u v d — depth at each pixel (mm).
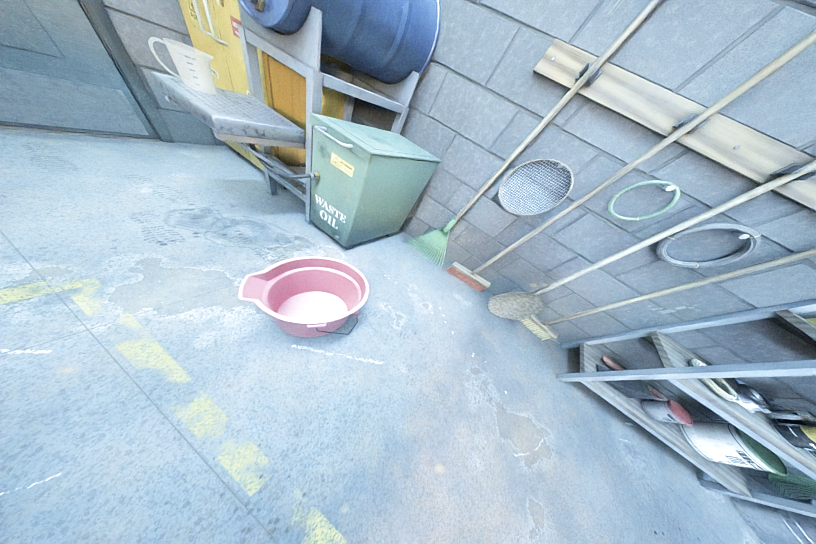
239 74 901
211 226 926
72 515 382
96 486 410
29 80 821
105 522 389
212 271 790
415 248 1450
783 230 633
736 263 725
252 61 739
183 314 660
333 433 603
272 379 634
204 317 677
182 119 1174
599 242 909
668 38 556
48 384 470
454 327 1077
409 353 874
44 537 360
